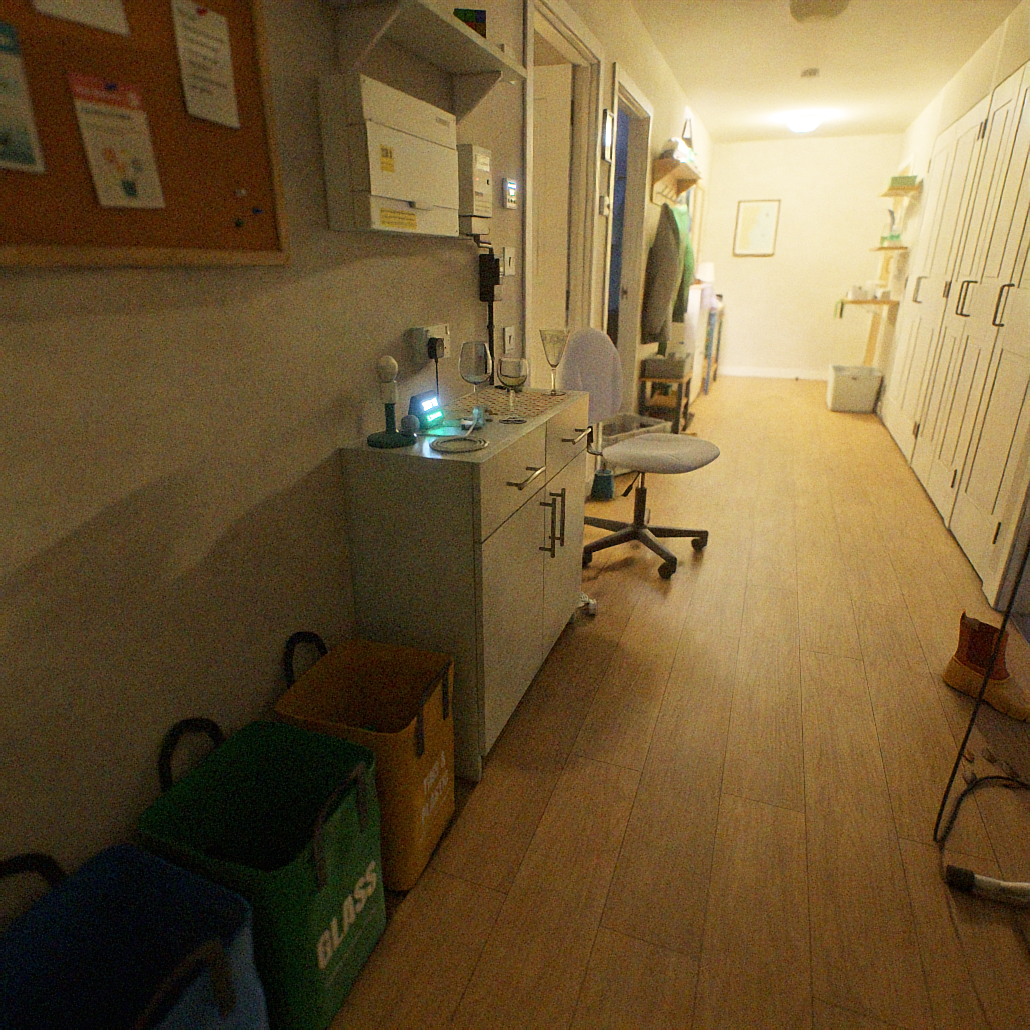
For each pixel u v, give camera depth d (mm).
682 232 4583
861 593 2576
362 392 1505
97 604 951
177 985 1042
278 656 1346
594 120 2904
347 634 1575
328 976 1084
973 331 3230
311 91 1226
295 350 1276
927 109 5252
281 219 1171
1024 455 2391
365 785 1103
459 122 1727
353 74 1201
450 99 1706
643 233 4102
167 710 1095
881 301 5327
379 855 1206
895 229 5150
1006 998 1156
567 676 2057
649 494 3681
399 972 1198
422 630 1537
